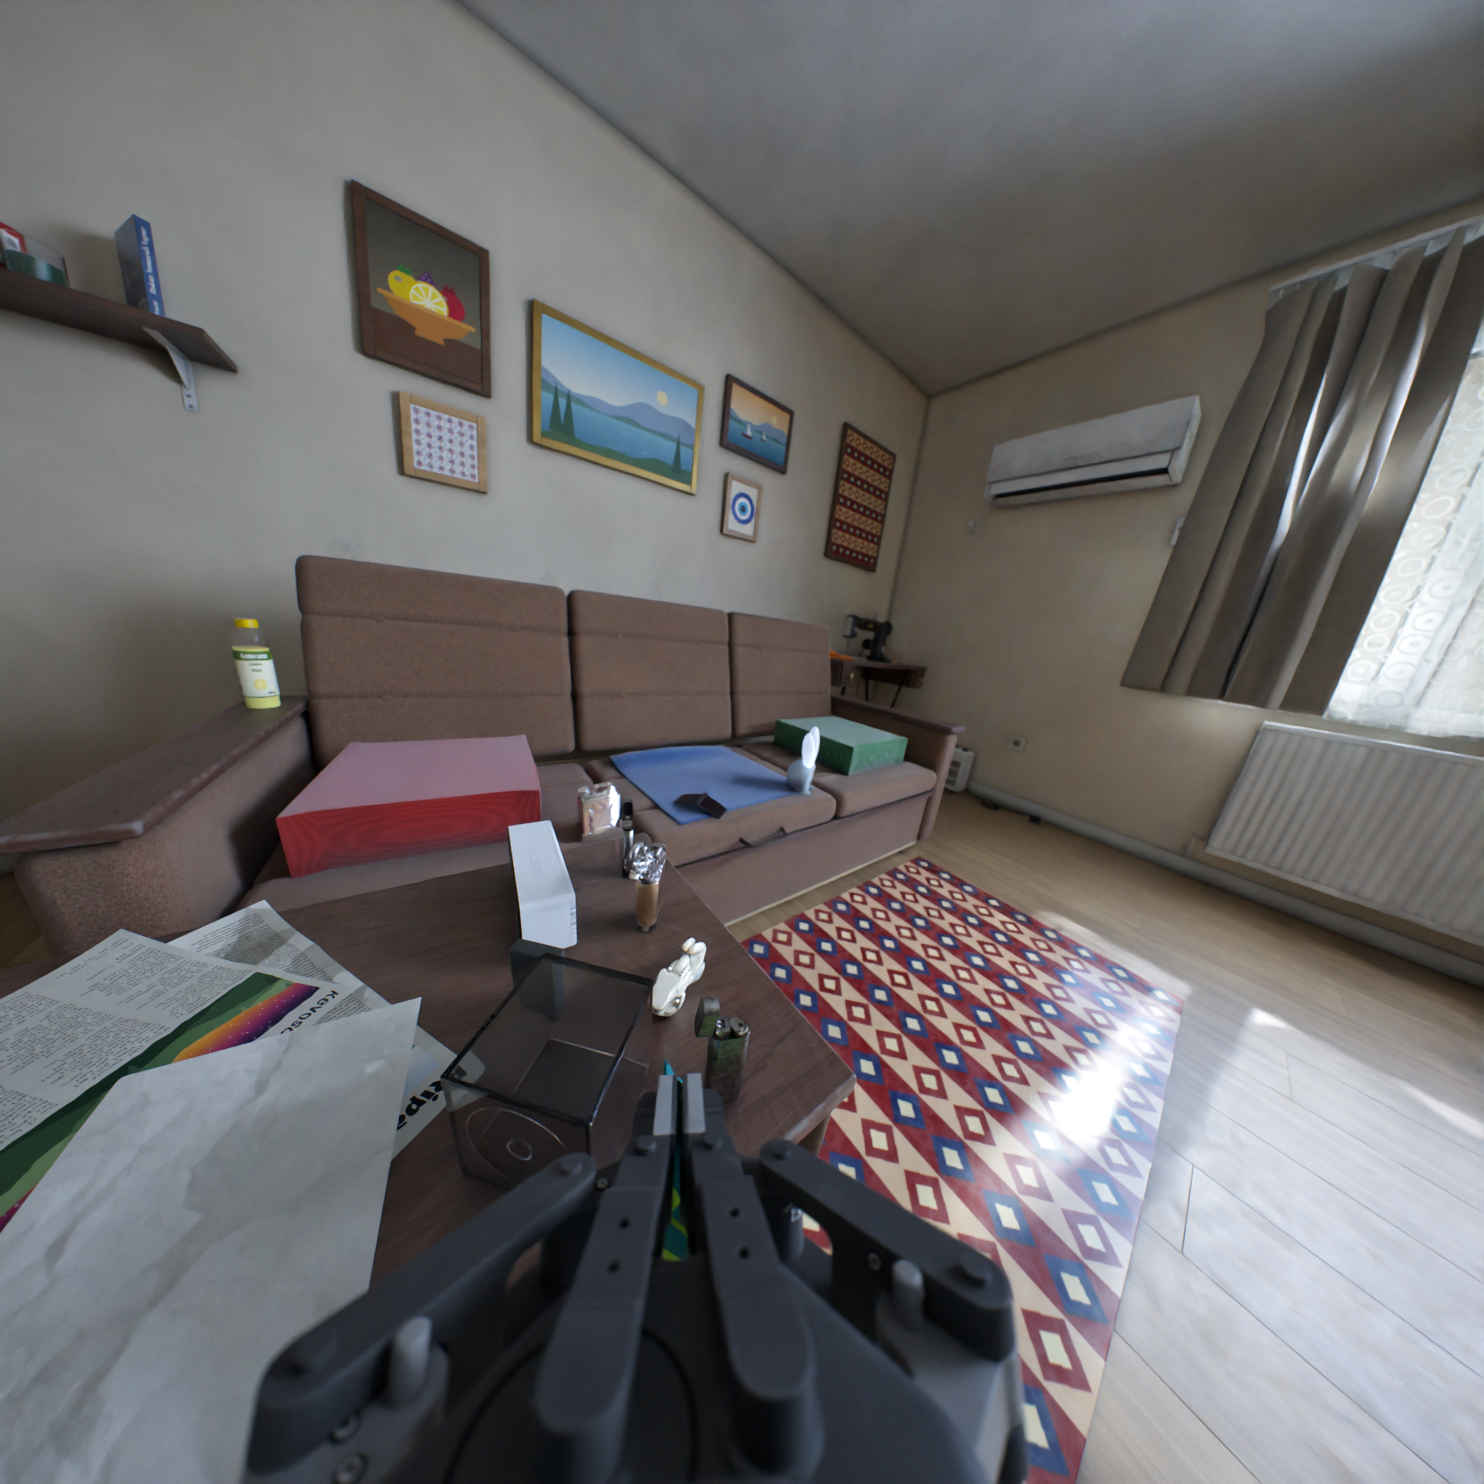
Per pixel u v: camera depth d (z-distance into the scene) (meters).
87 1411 0.113
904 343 2.104
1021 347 2.008
